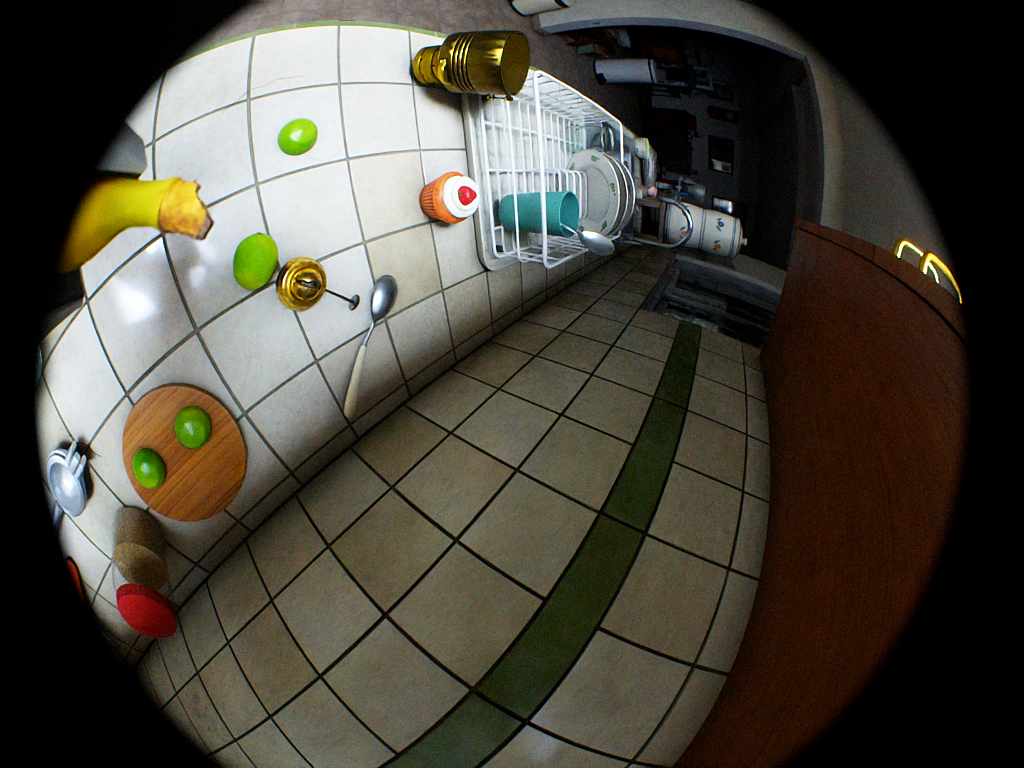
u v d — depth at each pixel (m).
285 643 0.164
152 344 0.122
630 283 0.800
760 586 0.171
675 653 0.156
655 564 0.230
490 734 0.120
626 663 0.161
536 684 0.158
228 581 0.200
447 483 0.329
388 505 0.308
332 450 0.357
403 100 0.222
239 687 0.093
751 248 3.589
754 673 0.088
